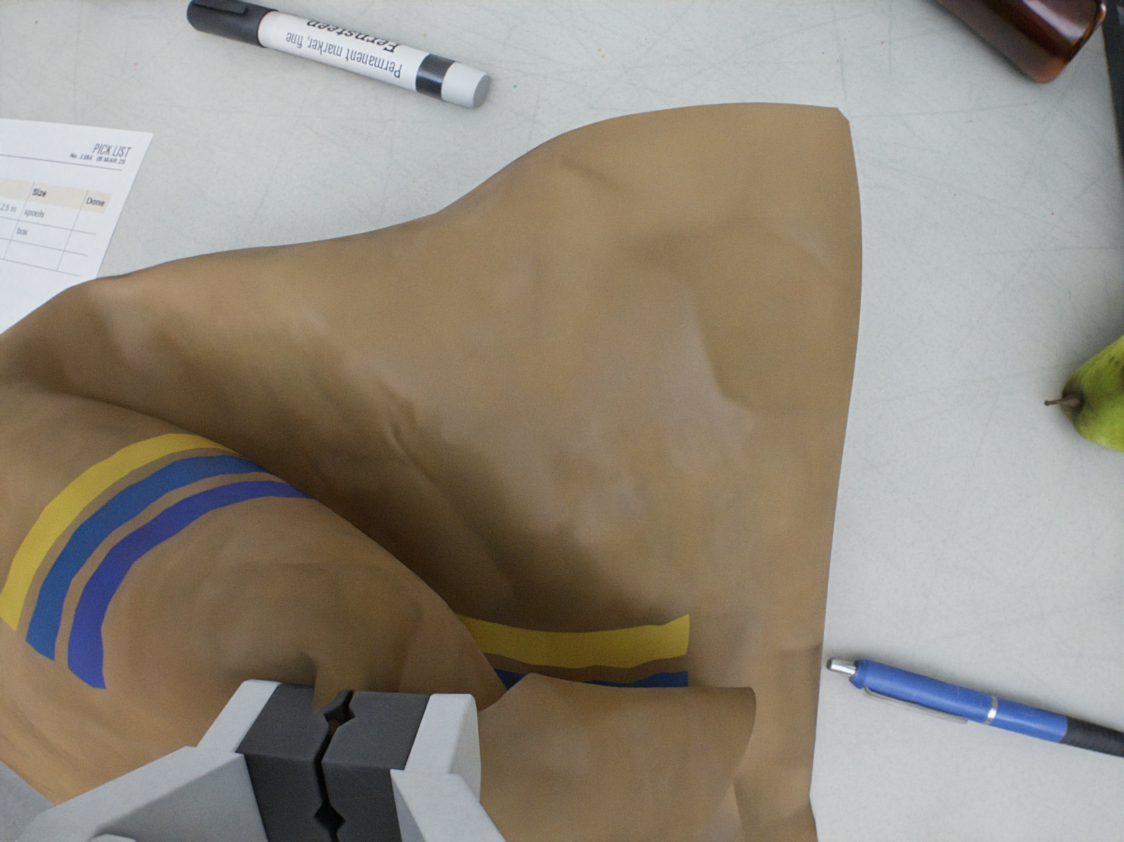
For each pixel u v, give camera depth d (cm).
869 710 23.3
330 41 27.0
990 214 25.7
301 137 27.9
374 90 28.1
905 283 25.5
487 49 28.0
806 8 27.6
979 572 23.7
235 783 8.0
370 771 8.0
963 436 24.5
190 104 28.7
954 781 22.6
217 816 7.8
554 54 27.8
